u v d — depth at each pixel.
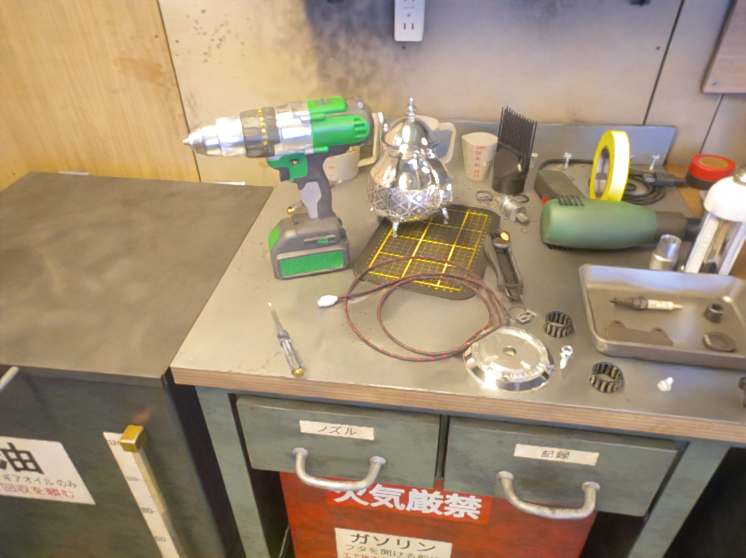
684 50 0.901
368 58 0.976
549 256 0.787
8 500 0.928
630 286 0.721
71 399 0.733
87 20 1.006
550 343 0.647
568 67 0.941
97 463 0.823
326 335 0.663
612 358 0.627
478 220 0.860
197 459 0.811
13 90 1.111
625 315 0.684
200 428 0.813
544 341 0.650
